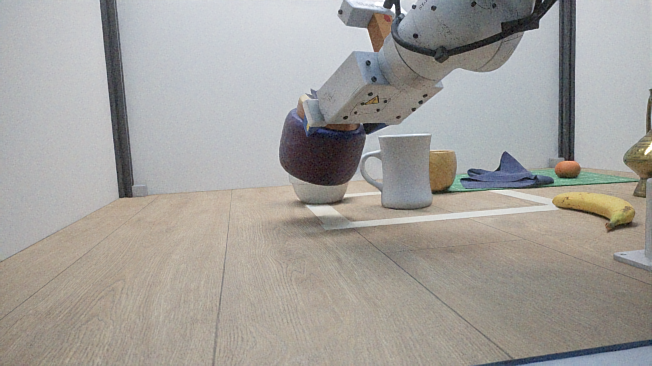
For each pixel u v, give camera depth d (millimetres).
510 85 1286
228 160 1170
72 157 816
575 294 364
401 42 477
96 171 946
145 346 309
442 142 1268
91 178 911
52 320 363
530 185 942
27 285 456
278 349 296
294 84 1180
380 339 303
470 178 1064
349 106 550
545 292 371
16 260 557
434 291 385
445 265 455
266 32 1155
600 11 1184
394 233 602
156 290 422
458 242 540
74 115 840
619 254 445
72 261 540
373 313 346
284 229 660
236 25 1141
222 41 1139
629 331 297
